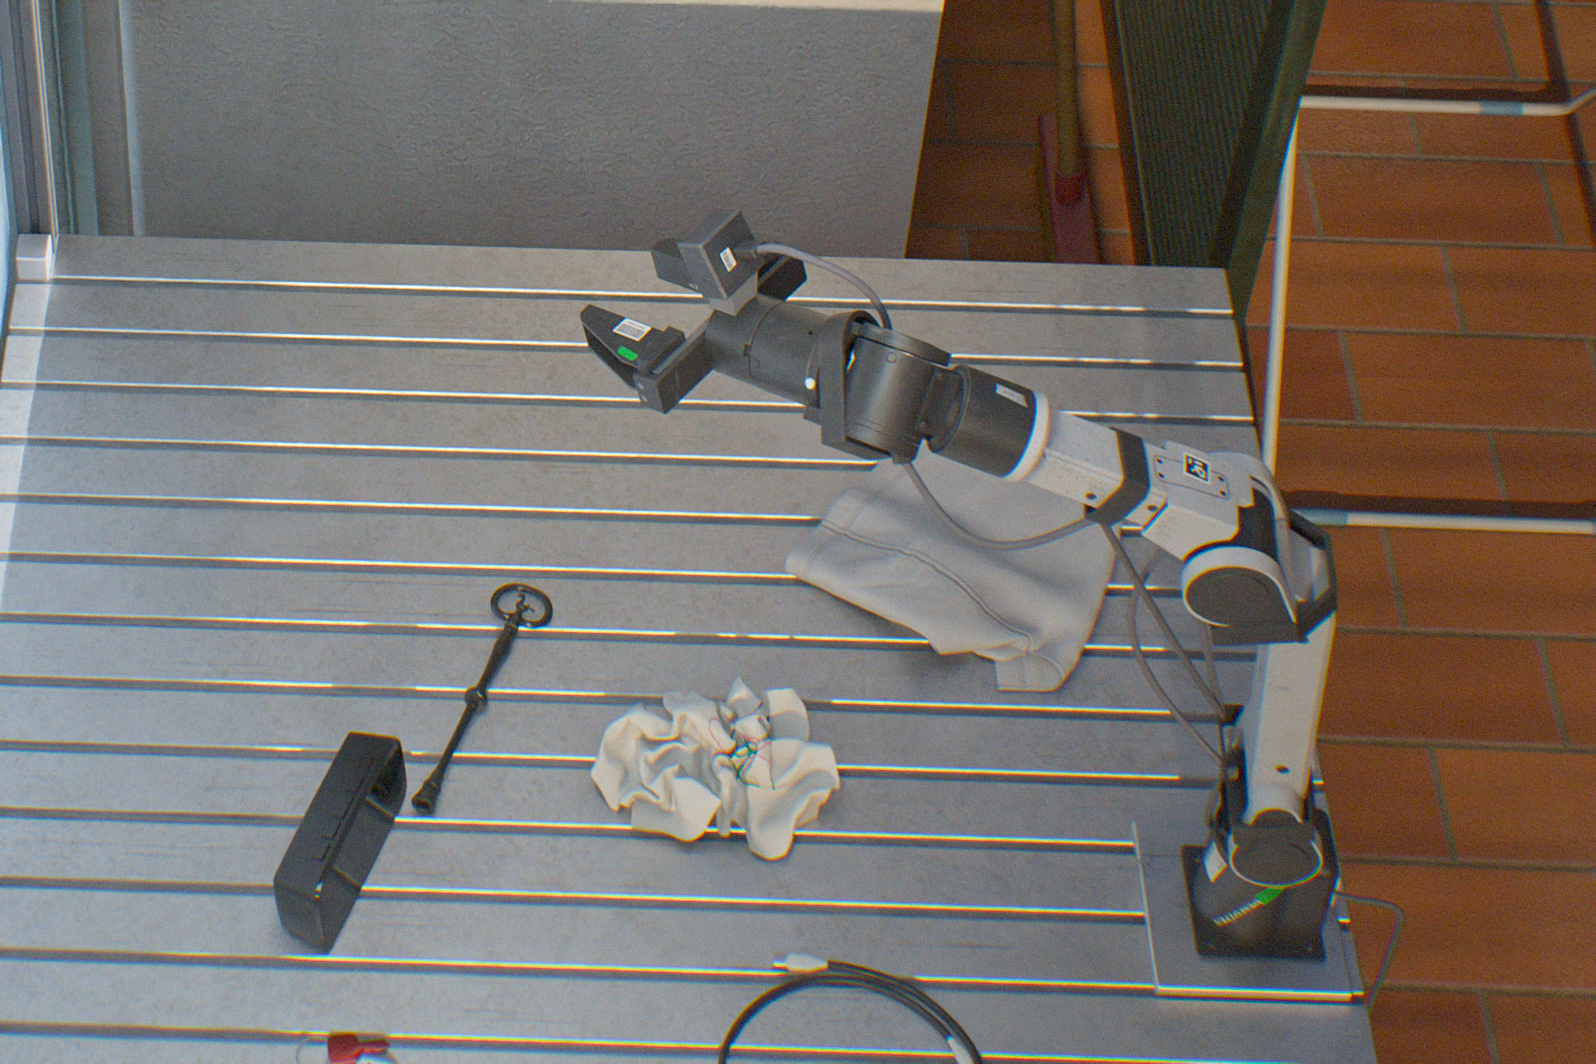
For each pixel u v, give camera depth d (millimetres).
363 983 2396
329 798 2425
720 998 2389
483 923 2431
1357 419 3807
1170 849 2468
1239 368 2825
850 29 3529
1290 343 3889
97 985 2393
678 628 2621
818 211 3711
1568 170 4093
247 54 3588
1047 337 2840
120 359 2816
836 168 3665
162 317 2850
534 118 3634
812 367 2122
